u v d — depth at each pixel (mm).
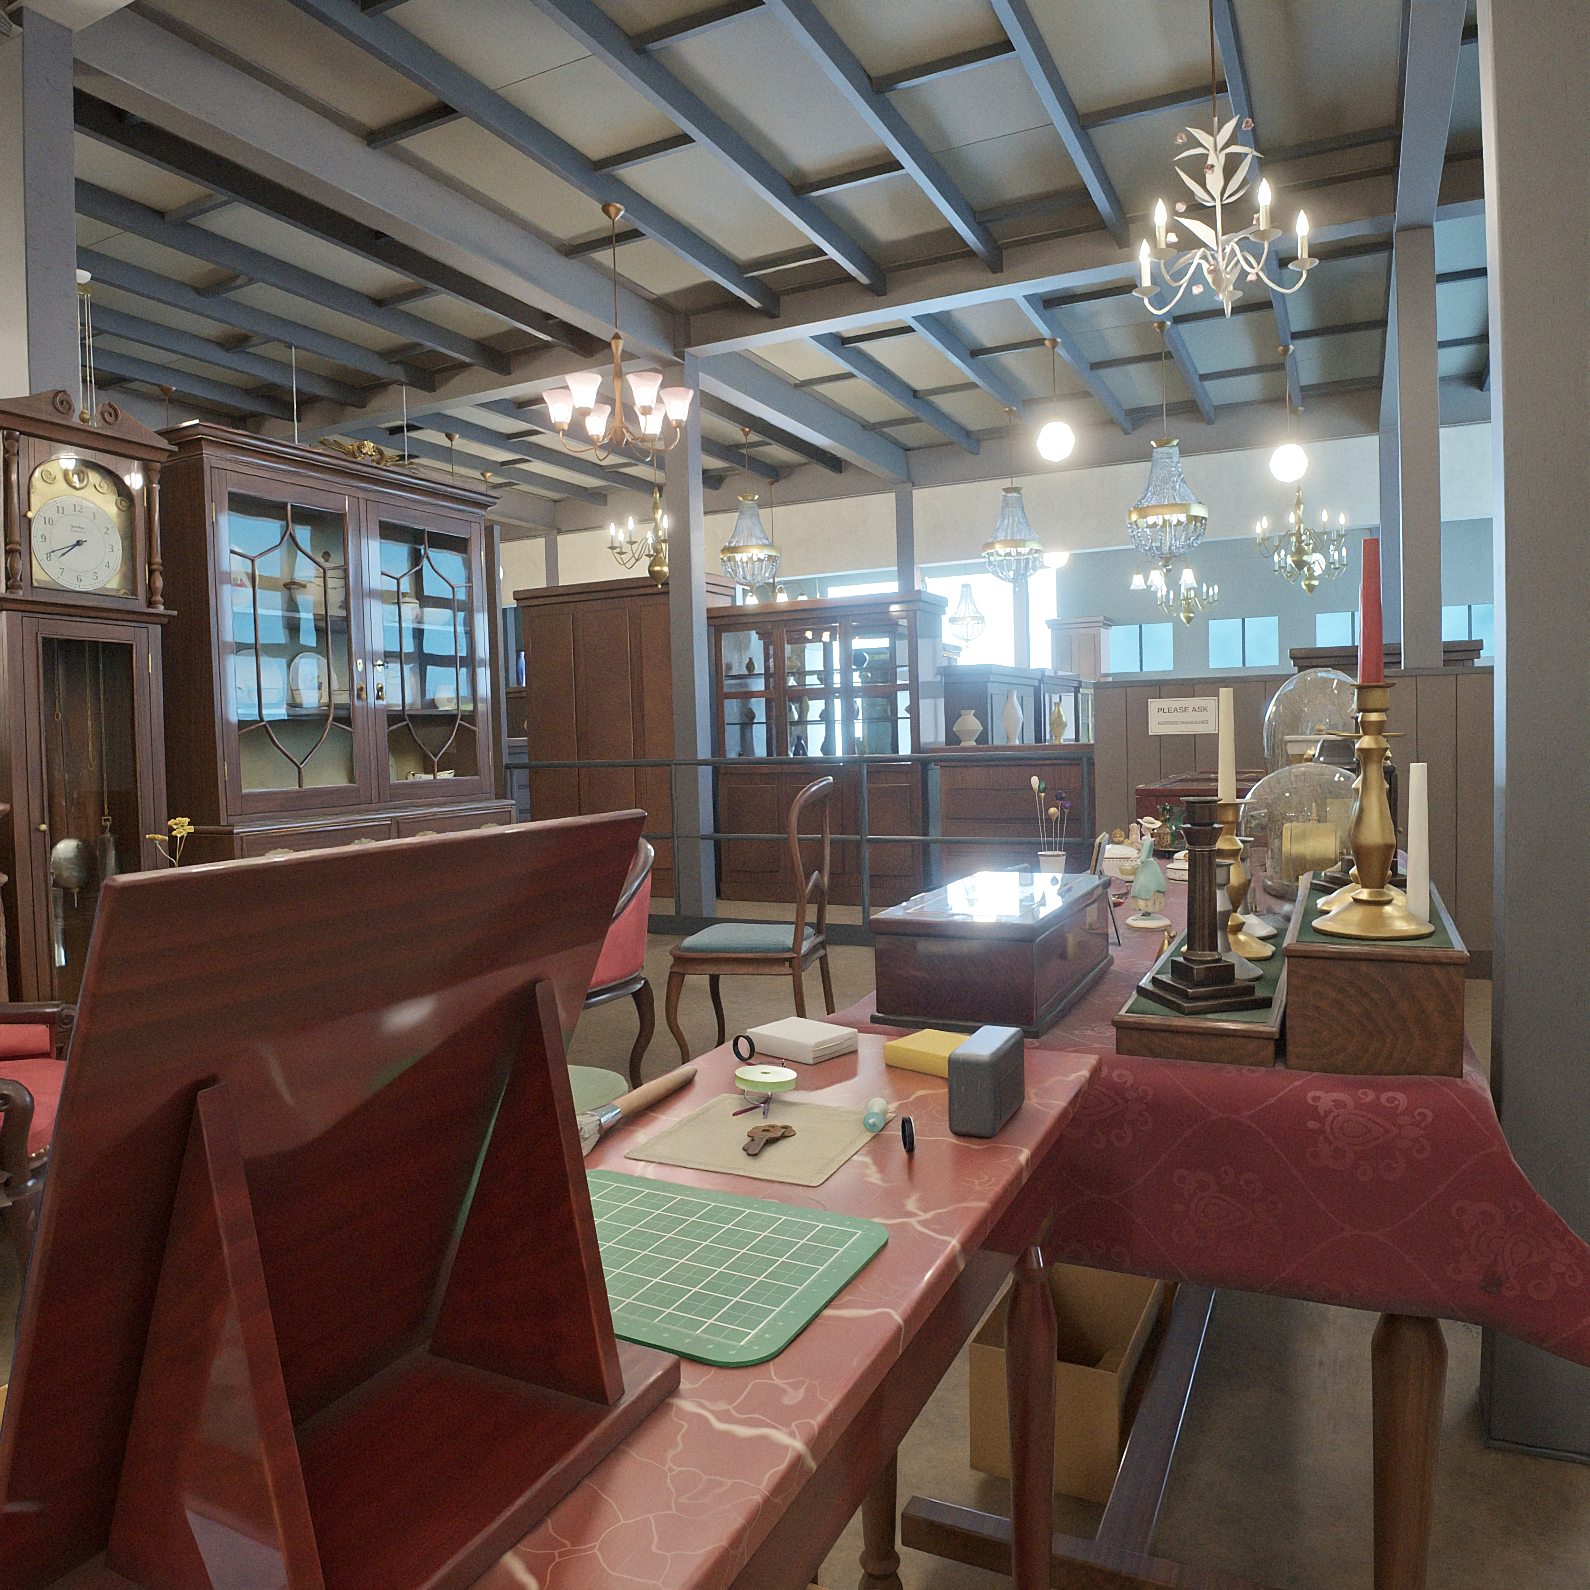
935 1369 715
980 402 8080
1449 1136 984
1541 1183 1608
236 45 3603
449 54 3726
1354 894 1100
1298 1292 1052
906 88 4035
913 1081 975
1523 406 1559
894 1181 757
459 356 6407
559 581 10951
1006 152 4517
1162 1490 1354
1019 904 1325
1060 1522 1547
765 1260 640
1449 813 4685
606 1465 463
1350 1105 1023
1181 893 2262
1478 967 4666
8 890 2769
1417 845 1126
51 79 3090
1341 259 5514
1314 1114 1034
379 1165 441
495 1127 495
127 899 292
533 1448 450
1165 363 7271
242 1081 356
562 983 505
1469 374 7522
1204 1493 1592
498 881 431
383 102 3996
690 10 3545
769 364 7080
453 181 4586
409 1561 385
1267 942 1474
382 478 3750
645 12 3547
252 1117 367
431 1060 442
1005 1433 1643
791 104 4124
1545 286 1536
